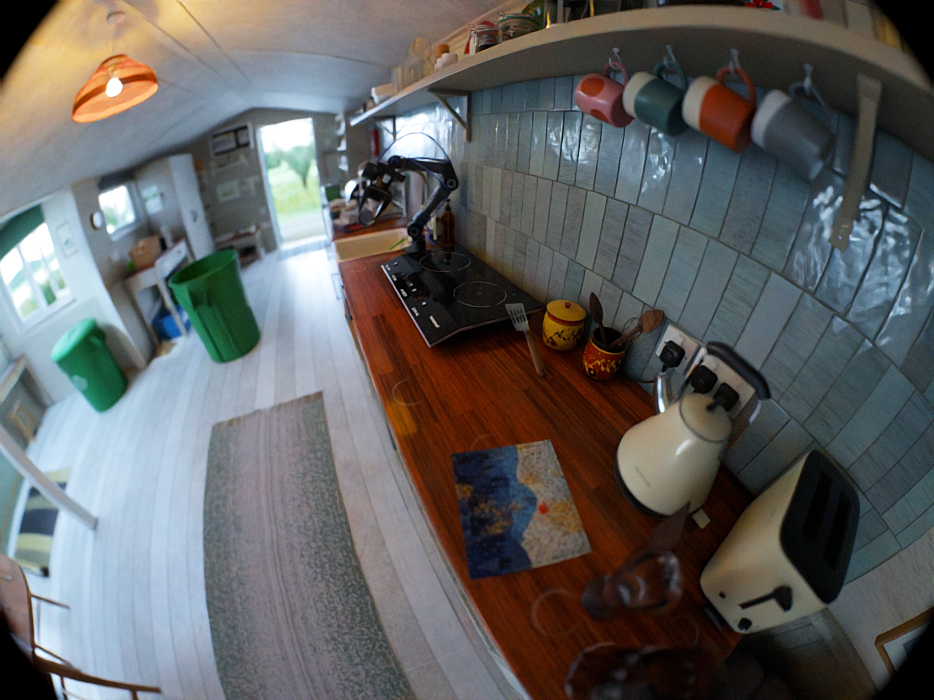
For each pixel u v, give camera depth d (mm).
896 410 145
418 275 1019
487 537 434
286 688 571
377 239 1658
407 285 993
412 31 837
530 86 682
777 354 365
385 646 801
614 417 628
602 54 363
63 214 869
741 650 365
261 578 933
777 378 370
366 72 1466
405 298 942
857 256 190
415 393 684
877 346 180
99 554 656
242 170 3216
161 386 1790
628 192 569
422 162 1086
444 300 884
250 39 775
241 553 1001
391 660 757
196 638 605
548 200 812
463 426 614
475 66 563
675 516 361
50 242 889
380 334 859
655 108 299
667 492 394
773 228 317
